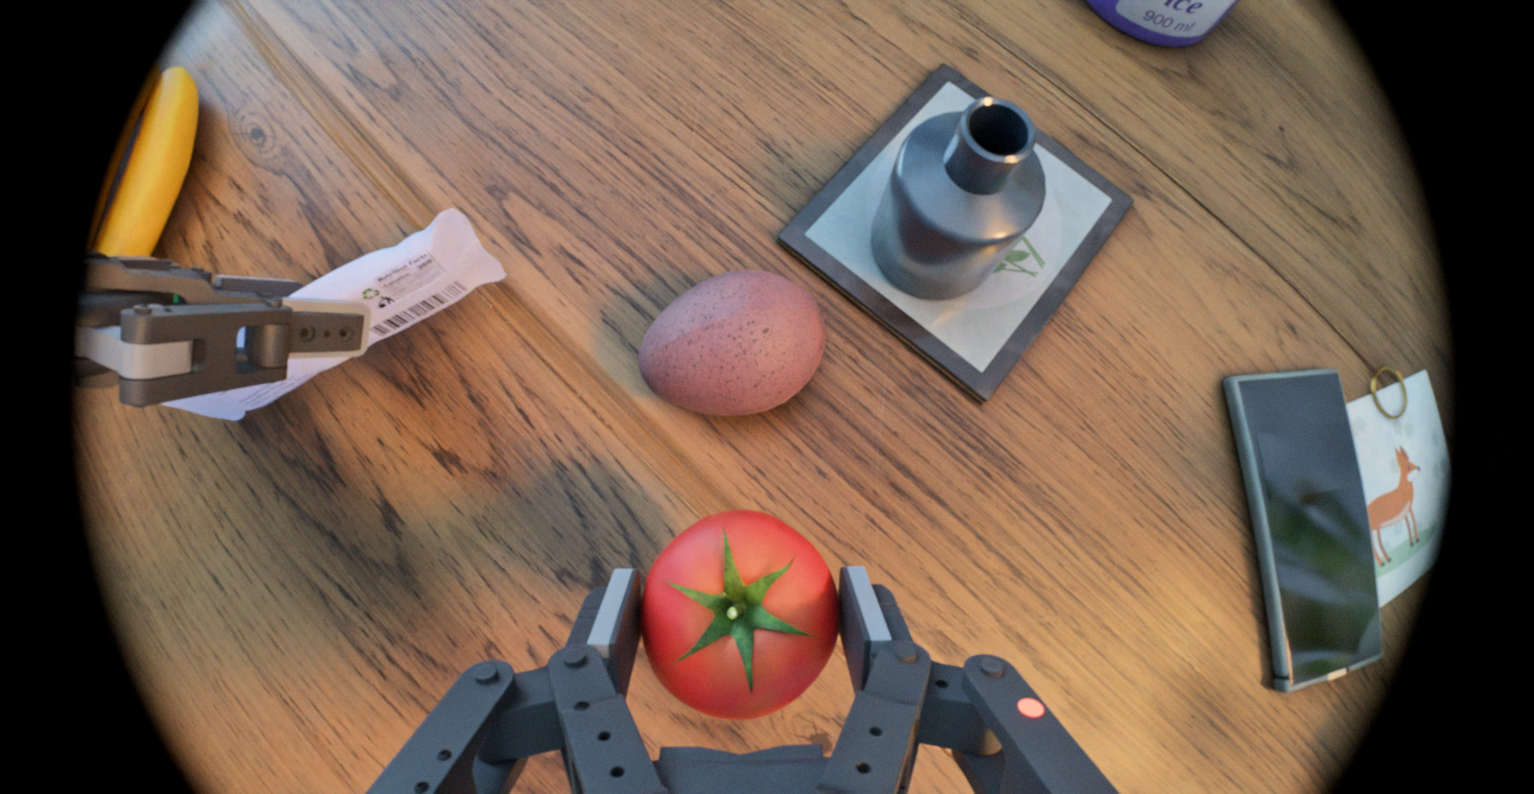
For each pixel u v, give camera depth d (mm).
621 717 109
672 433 271
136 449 264
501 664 129
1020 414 275
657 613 161
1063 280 284
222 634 245
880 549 259
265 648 244
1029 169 229
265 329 176
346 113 310
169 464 263
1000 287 283
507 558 257
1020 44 326
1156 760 238
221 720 235
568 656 131
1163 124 315
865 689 124
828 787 94
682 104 312
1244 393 268
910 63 321
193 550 253
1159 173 308
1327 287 294
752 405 235
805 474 267
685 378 228
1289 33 340
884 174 297
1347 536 252
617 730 106
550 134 307
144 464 262
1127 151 311
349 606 250
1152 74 325
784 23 326
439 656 246
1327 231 303
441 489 263
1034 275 285
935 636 251
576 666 130
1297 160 314
